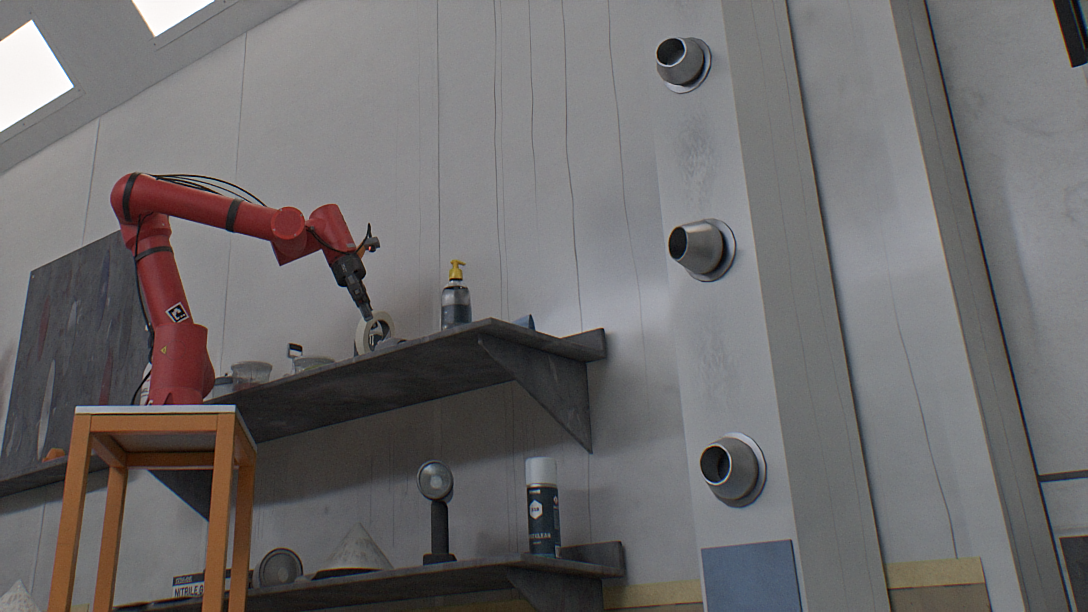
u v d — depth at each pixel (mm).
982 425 2174
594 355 2740
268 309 3731
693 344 2453
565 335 2884
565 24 3220
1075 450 2218
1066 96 2425
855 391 2350
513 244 3095
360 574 2663
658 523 2555
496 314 3060
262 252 3849
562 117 3118
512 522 2820
